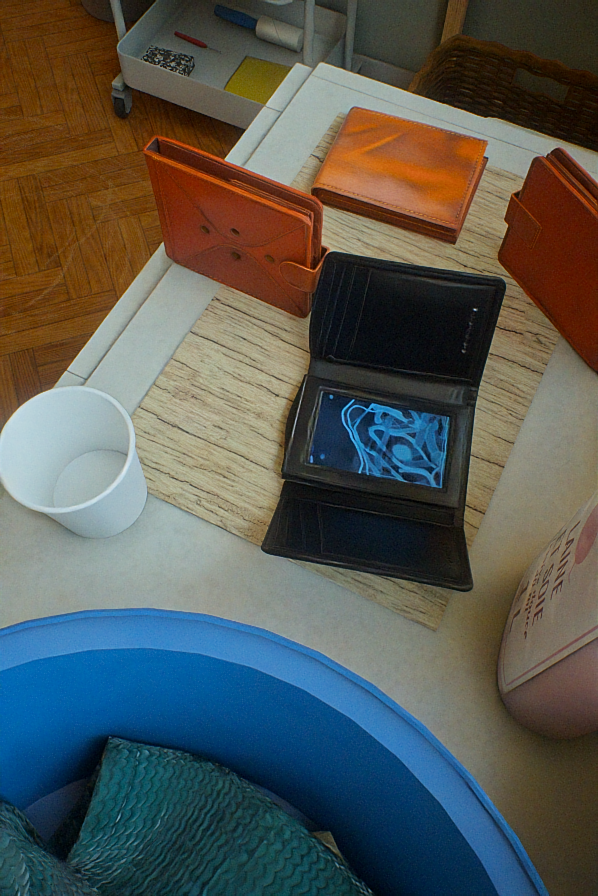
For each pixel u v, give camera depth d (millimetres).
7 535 448
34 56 1769
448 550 411
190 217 485
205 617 306
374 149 565
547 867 375
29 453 423
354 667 416
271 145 593
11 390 1370
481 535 451
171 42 1645
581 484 467
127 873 353
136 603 431
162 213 498
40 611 428
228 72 1606
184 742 370
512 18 1468
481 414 485
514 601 422
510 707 394
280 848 337
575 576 305
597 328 478
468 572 391
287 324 514
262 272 494
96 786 337
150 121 1679
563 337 515
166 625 309
